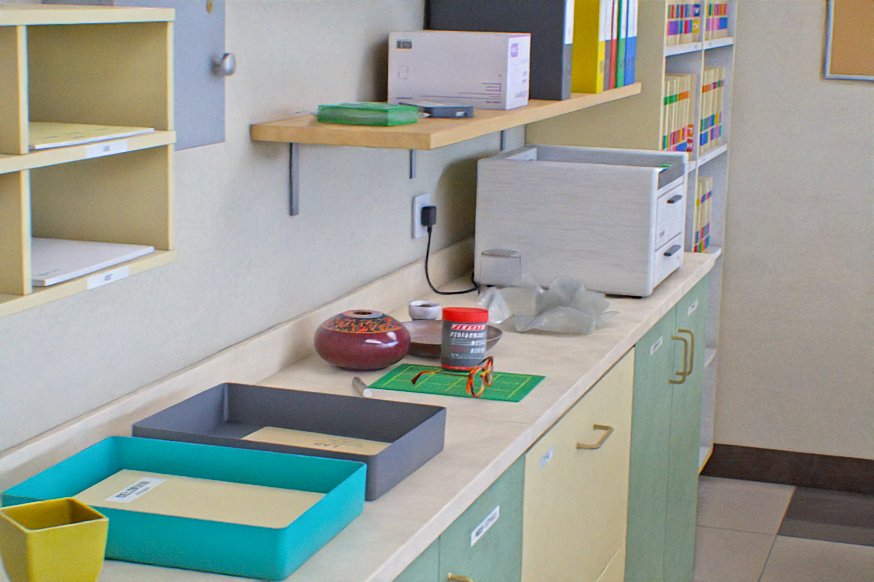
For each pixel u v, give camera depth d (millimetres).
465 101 2953
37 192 1667
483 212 3437
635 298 3380
